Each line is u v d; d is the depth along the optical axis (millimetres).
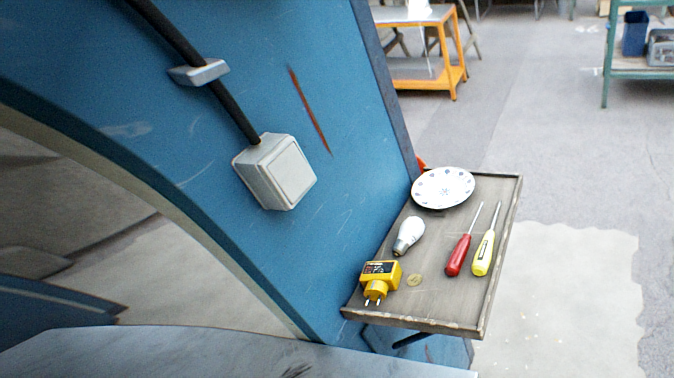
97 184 2126
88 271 2058
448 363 1207
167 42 355
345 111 588
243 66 413
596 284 1719
